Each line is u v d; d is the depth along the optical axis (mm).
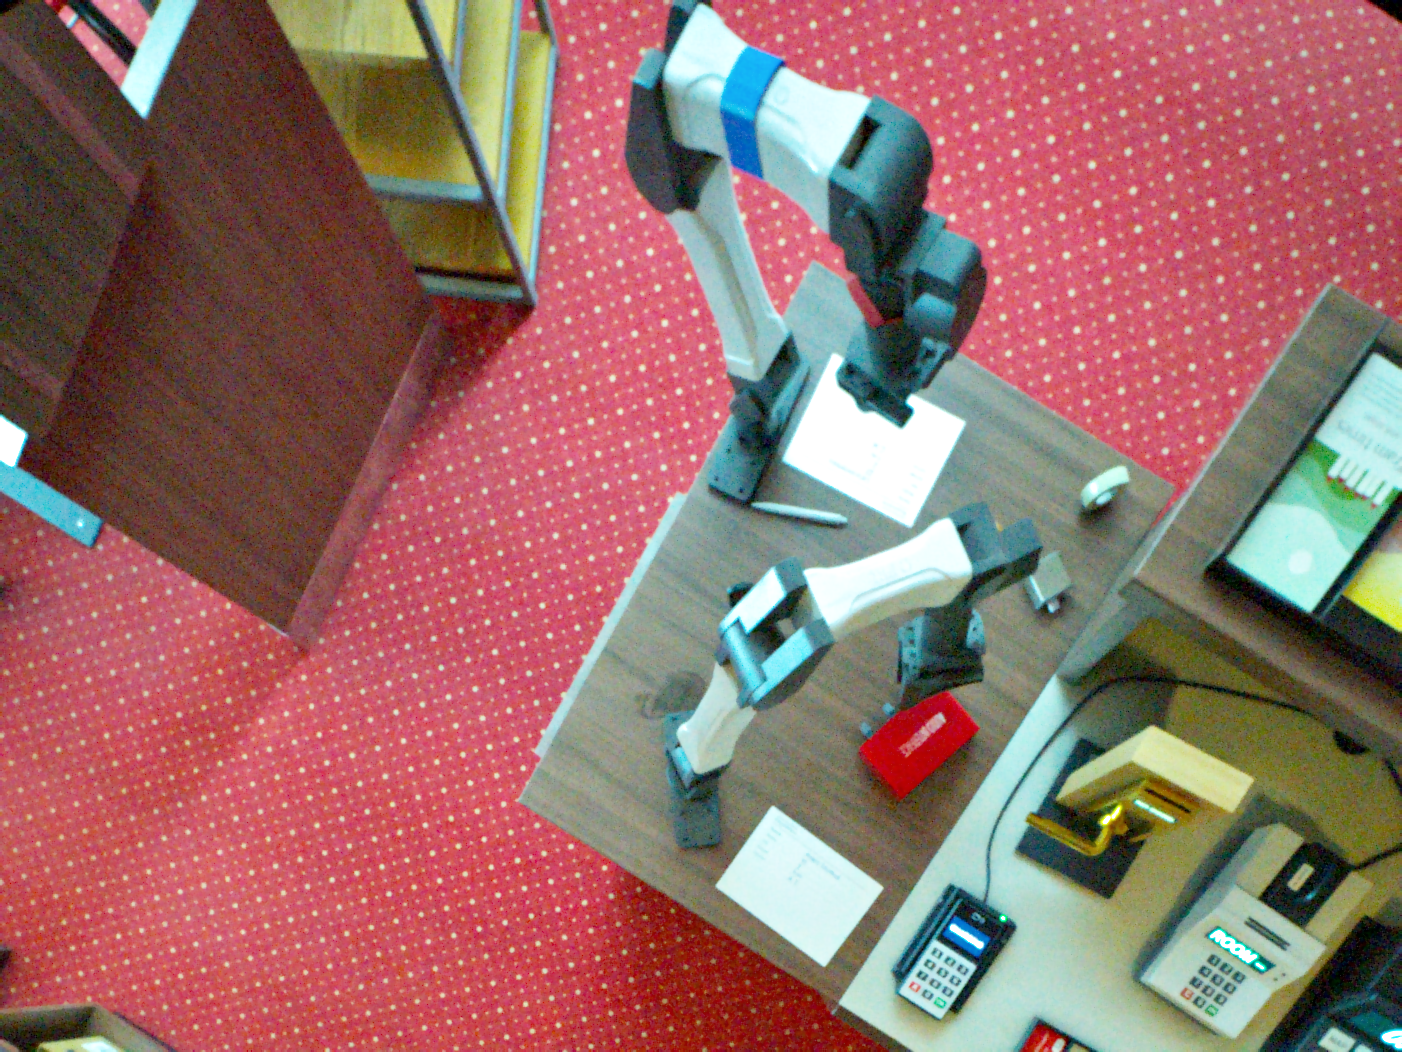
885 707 1143
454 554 1936
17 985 2224
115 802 2118
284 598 1846
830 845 1203
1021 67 1680
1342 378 783
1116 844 1148
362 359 1684
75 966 2197
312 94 1341
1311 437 792
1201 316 1704
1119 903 1170
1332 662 816
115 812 2122
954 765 1168
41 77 1025
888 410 872
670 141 745
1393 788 1110
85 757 2110
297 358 1558
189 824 2105
